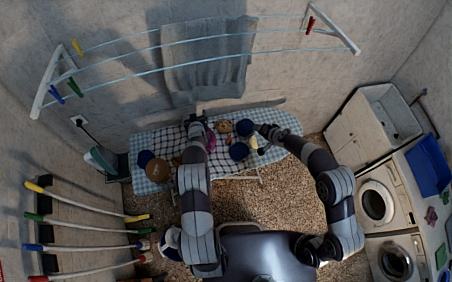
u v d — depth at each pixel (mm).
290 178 1947
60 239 667
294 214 1767
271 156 1105
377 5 756
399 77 1474
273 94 1275
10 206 403
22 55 428
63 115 801
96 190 1254
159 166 924
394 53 1199
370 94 1582
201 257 368
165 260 1464
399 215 1136
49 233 464
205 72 760
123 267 1199
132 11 543
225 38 662
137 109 998
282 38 868
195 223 403
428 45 1048
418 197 972
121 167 1001
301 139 593
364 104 1412
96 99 820
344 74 1293
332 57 1086
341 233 395
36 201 498
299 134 1188
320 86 1350
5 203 378
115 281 992
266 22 765
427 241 804
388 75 1503
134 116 1039
